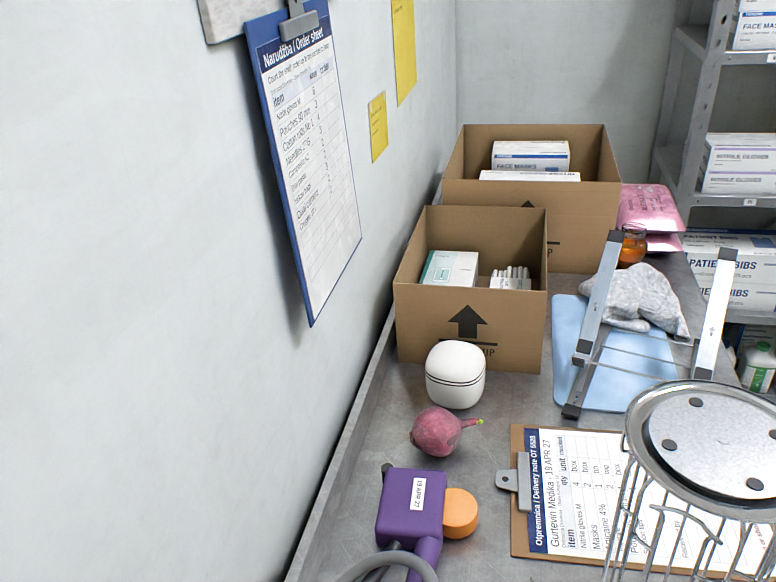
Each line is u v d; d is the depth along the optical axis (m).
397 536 0.712
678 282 1.208
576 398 0.930
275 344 0.635
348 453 0.811
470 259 1.212
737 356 2.057
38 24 0.307
